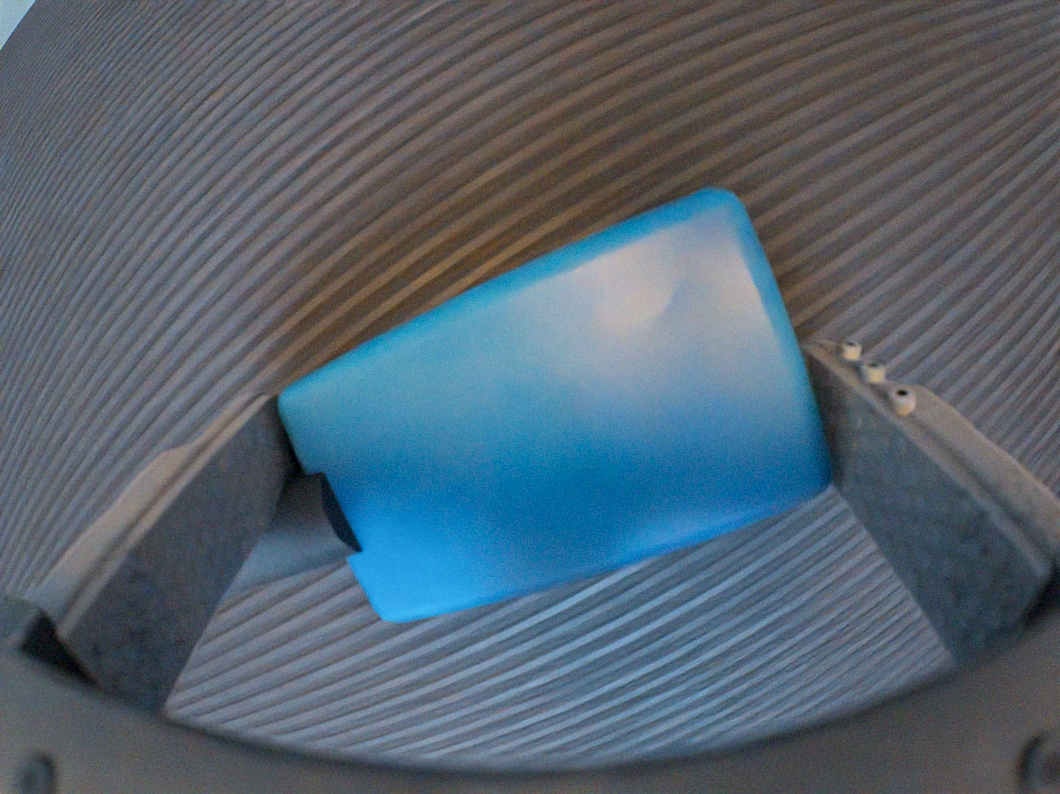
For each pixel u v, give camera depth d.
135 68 0.112
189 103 0.113
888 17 0.093
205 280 0.120
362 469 0.092
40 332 0.128
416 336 0.085
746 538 0.118
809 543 0.117
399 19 0.106
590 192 0.110
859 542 0.116
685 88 0.104
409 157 0.112
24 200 0.122
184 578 0.061
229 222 0.117
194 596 0.063
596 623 0.124
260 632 0.134
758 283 0.072
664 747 0.129
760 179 0.106
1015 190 0.097
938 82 0.095
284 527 0.092
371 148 0.112
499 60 0.107
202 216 0.117
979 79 0.092
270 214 0.116
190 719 0.145
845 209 0.105
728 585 0.120
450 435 0.087
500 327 0.082
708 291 0.074
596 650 0.125
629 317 0.077
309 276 0.117
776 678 0.123
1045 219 0.096
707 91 0.104
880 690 0.122
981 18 0.086
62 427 0.132
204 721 0.144
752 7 0.099
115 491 0.132
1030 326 0.102
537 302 0.080
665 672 0.125
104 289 0.123
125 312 0.123
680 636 0.123
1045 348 0.102
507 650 0.127
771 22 0.099
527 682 0.128
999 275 0.102
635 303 0.077
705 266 0.073
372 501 0.093
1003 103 0.092
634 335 0.078
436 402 0.087
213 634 0.136
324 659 0.133
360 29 0.107
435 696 0.131
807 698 0.123
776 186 0.106
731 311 0.074
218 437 0.081
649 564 0.121
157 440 0.128
